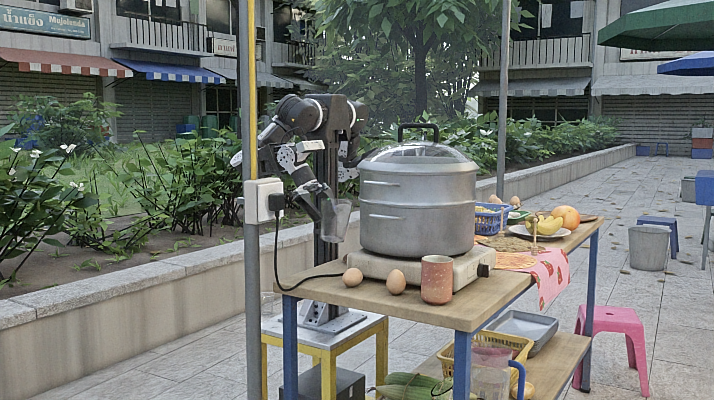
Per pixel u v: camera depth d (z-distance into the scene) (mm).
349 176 2129
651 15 4503
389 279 1345
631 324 2505
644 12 4546
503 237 1970
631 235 4586
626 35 5875
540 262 1652
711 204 4407
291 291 1433
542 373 2130
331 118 1870
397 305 1281
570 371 2158
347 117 1947
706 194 4423
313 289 1399
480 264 1425
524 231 2069
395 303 1294
